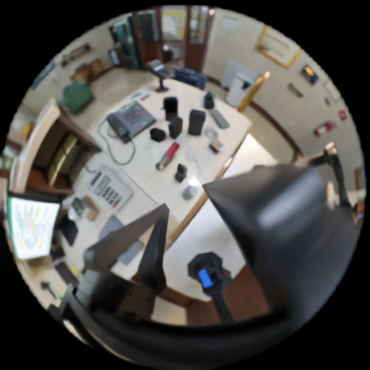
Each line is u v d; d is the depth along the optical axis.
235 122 0.437
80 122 1.257
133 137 0.390
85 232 0.327
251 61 0.657
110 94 1.381
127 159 0.384
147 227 0.061
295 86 0.482
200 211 0.468
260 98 1.222
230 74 1.073
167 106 0.323
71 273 0.257
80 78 1.033
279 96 0.886
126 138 0.366
